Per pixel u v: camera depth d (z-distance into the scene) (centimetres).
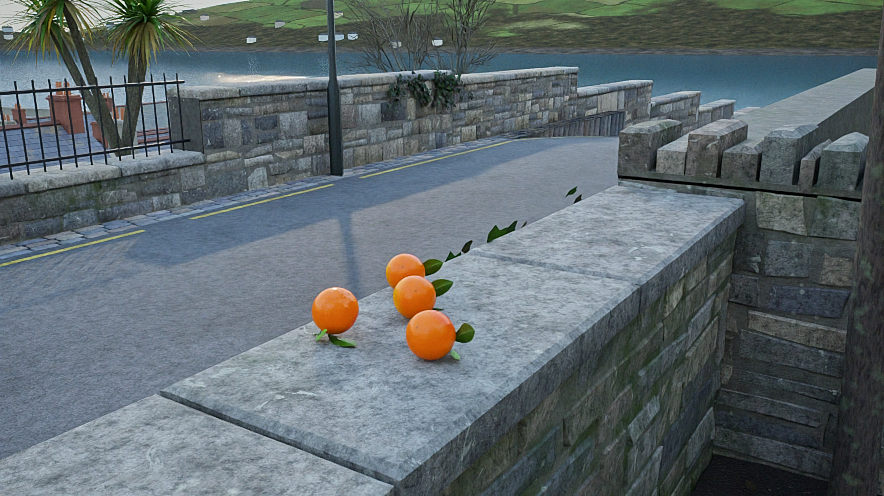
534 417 118.9
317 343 122.3
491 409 102.8
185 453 90.0
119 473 85.7
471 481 104.6
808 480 236.1
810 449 237.0
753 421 244.6
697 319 205.0
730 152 229.9
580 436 141.4
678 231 190.9
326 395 104.5
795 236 225.2
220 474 85.7
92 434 94.4
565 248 175.8
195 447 91.4
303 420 97.6
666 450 197.8
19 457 89.3
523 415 112.4
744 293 236.6
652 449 184.9
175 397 106.9
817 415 233.1
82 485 83.6
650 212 210.9
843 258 219.4
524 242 181.6
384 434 94.0
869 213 177.7
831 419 231.1
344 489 83.0
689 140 236.5
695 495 228.4
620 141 247.6
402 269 141.3
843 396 194.5
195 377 110.4
